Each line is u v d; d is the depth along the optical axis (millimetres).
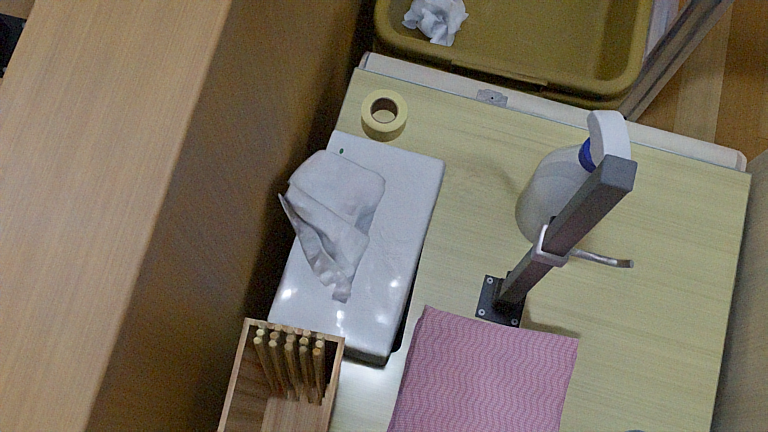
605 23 1193
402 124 893
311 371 756
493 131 924
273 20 634
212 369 728
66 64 448
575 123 967
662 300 870
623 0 1157
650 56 1624
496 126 926
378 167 835
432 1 1155
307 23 775
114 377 418
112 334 406
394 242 815
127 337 423
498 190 903
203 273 609
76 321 407
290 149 850
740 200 904
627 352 853
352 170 826
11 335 405
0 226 421
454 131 923
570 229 566
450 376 758
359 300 798
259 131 681
